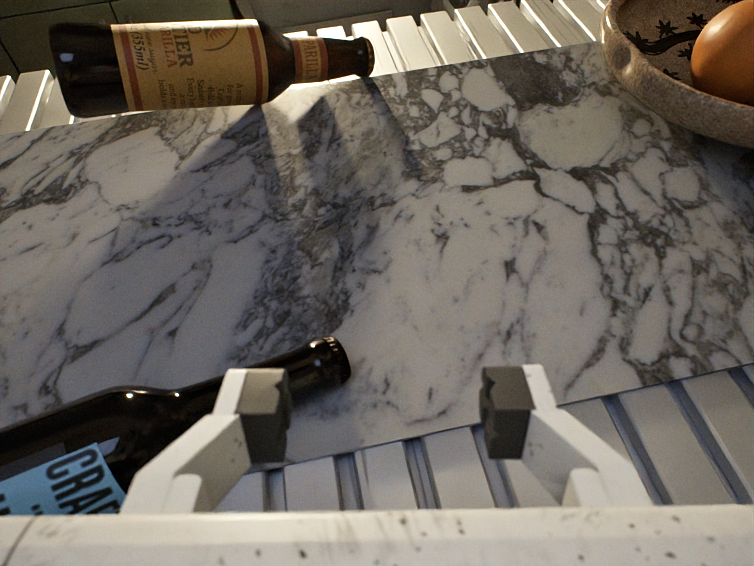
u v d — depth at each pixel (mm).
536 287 318
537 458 129
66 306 326
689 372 280
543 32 511
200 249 350
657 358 286
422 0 2149
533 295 315
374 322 308
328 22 2115
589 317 303
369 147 406
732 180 365
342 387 284
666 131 401
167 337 309
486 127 414
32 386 293
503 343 296
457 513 96
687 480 250
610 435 265
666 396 276
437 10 1955
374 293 321
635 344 291
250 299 323
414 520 94
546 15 522
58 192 391
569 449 118
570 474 110
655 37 451
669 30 458
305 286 327
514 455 135
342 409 276
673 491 247
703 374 281
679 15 466
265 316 315
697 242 333
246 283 331
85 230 366
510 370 137
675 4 469
